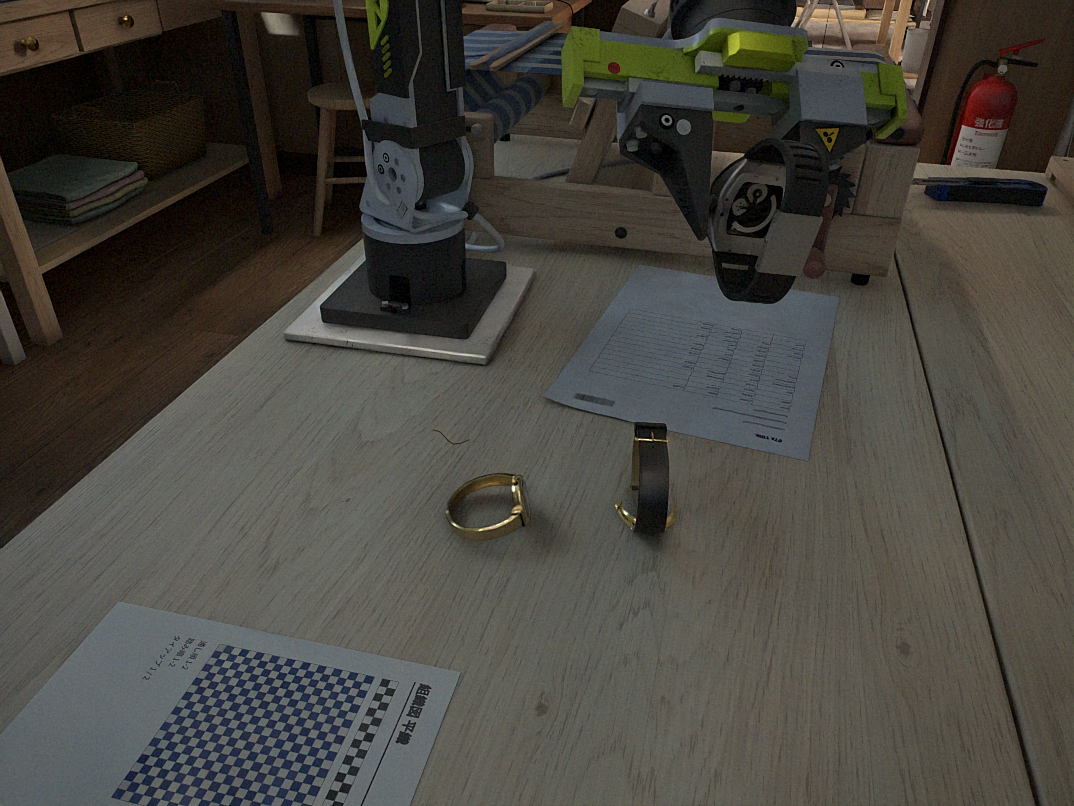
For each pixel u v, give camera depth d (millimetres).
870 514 553
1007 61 2466
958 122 2594
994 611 483
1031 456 610
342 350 731
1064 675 444
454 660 448
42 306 2132
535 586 495
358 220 2967
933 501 566
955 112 2570
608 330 767
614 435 627
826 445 619
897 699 430
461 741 407
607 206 881
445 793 384
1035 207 1063
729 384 690
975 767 398
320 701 425
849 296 836
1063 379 704
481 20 2268
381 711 420
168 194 2619
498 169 1171
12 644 454
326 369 704
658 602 485
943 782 391
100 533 529
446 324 727
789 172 369
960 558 519
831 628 470
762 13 412
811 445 619
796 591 494
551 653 453
